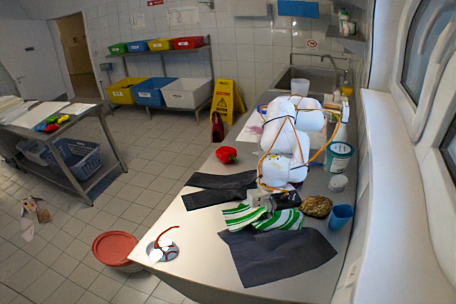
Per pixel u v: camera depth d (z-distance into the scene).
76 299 1.165
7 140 2.169
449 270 0.300
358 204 0.785
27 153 2.122
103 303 1.152
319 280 0.582
